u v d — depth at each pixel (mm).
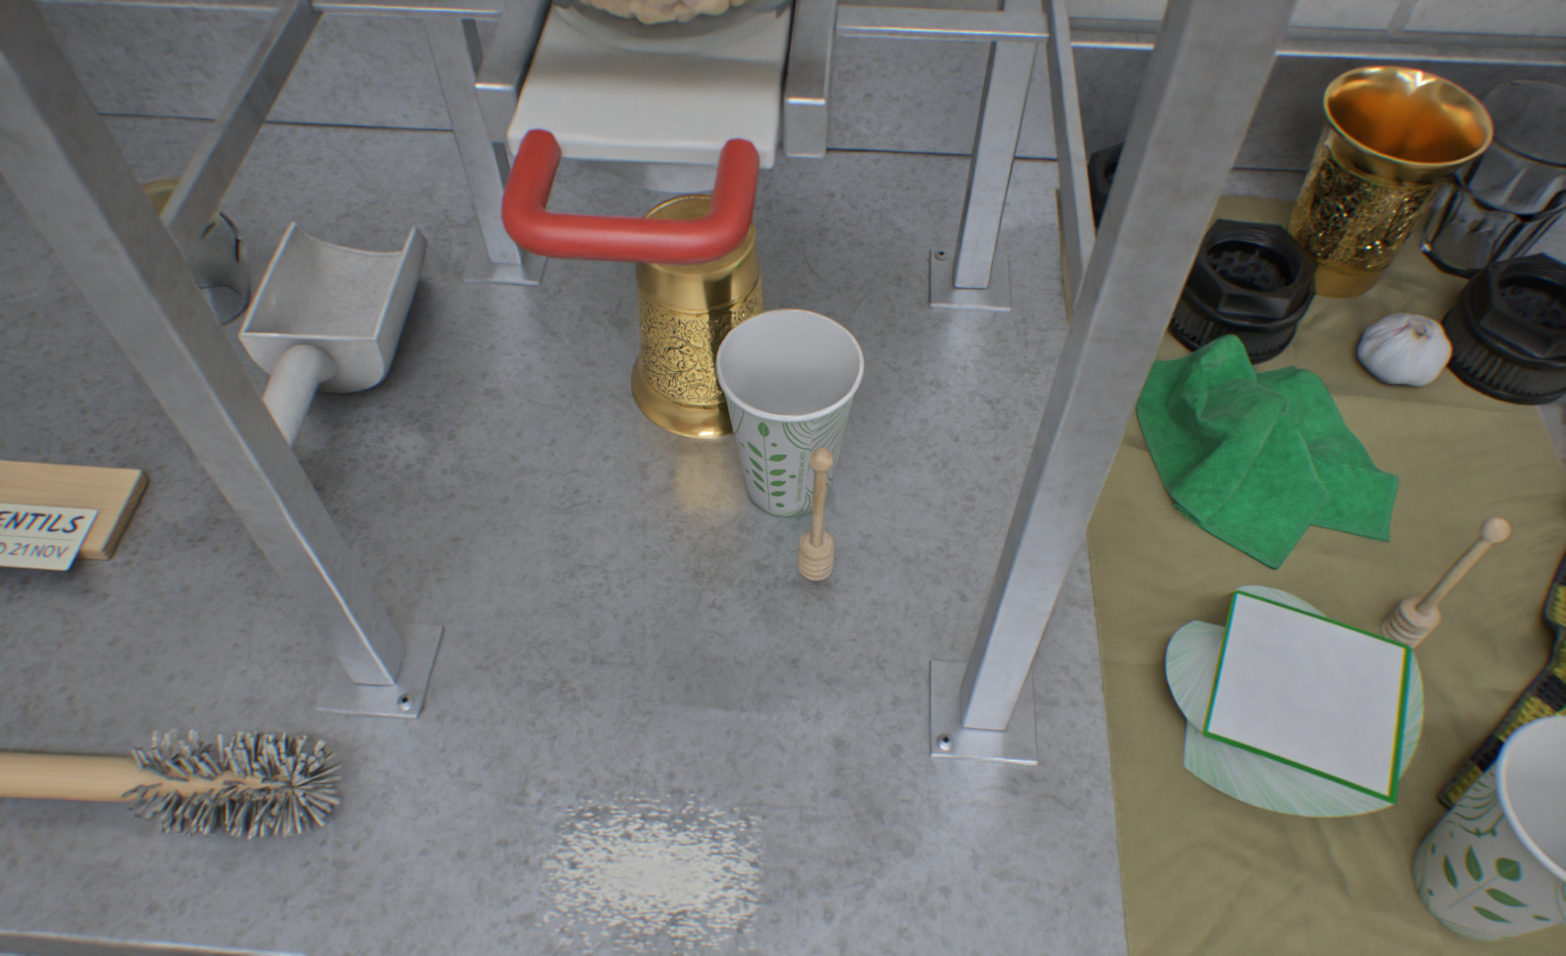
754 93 415
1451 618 637
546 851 564
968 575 656
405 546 669
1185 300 736
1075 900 549
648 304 655
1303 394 707
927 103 840
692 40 423
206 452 444
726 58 428
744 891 552
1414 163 674
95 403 734
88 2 828
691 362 674
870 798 579
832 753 593
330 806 571
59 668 623
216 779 553
